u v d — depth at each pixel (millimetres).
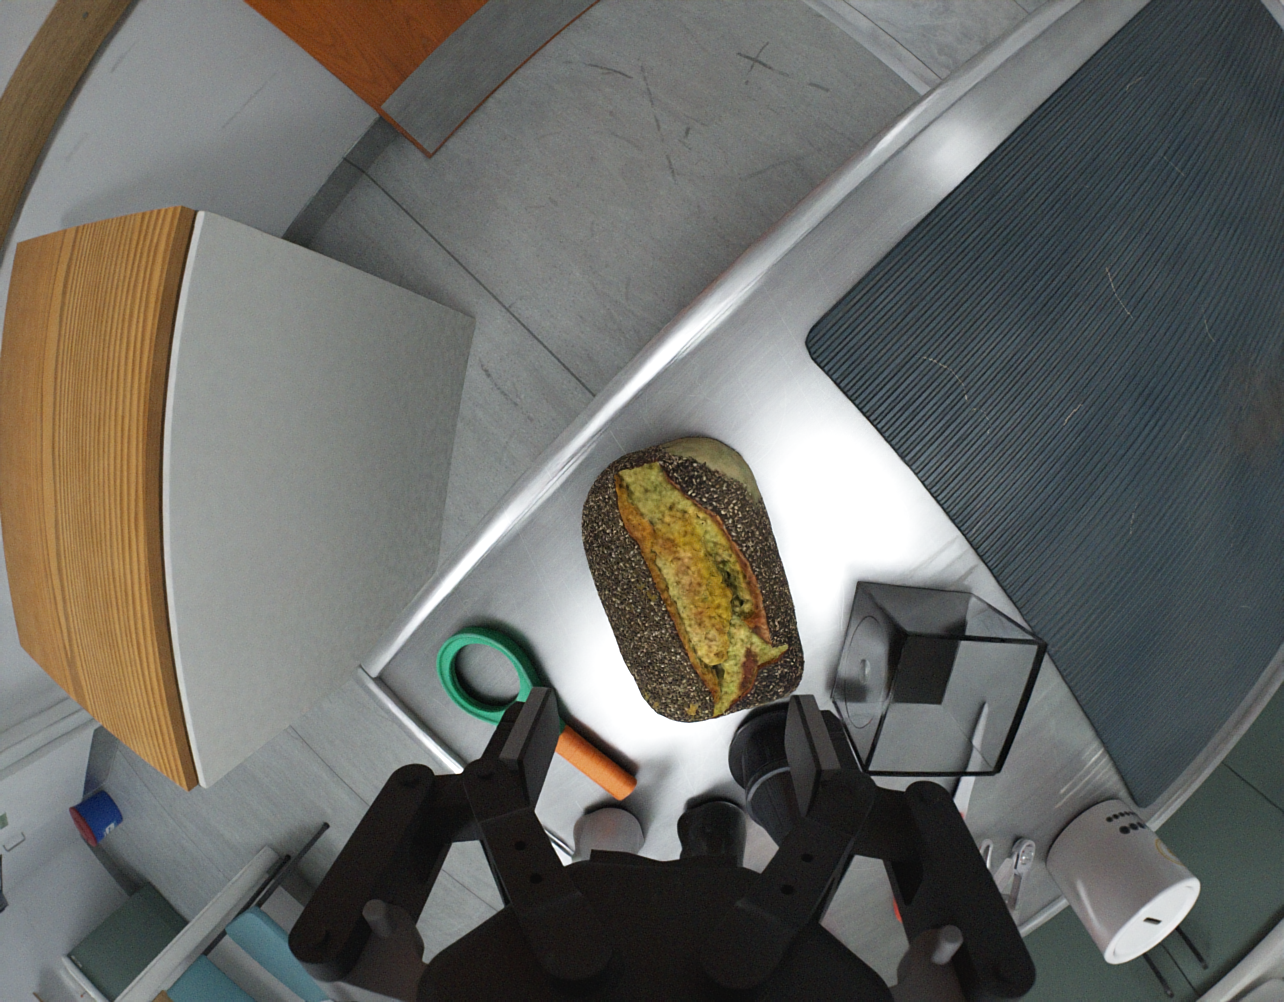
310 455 682
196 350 429
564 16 921
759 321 258
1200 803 676
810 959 67
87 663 487
